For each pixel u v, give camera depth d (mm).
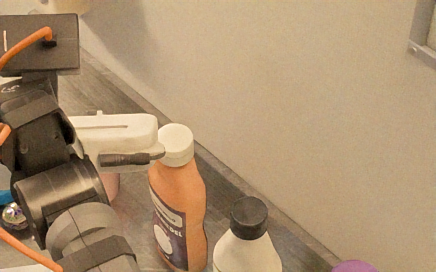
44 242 719
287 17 901
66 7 1177
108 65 1260
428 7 740
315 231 1086
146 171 1252
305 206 1072
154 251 1175
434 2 738
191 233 1090
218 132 1131
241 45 989
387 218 961
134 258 692
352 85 883
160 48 1125
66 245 695
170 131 1013
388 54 821
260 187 1128
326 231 1068
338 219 1034
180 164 1012
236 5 955
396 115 859
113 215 709
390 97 851
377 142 903
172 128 1015
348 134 931
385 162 911
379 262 1019
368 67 851
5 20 788
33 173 760
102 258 678
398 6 778
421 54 775
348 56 864
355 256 1050
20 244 675
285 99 982
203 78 1087
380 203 956
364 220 995
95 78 1273
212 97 1096
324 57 892
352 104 900
